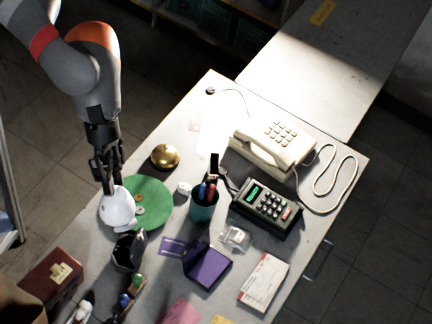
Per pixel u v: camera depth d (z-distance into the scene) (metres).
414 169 3.065
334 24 2.220
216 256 1.623
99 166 1.349
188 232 1.663
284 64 2.066
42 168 2.760
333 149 1.893
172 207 1.680
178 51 3.282
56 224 2.615
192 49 3.305
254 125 1.854
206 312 1.543
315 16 2.228
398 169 3.050
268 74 2.030
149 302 1.536
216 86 1.968
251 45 3.062
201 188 1.589
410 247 2.804
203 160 1.801
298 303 2.572
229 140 1.818
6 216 2.445
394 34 2.242
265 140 1.777
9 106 2.926
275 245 1.678
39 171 2.749
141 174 1.744
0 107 2.915
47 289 1.419
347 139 1.924
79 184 2.742
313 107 1.977
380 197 2.938
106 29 1.305
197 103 1.918
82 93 1.273
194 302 1.553
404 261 2.757
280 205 1.707
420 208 2.935
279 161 1.754
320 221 1.742
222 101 1.936
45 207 2.653
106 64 1.278
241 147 1.805
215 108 1.917
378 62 2.142
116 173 1.451
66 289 1.461
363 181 2.977
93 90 1.288
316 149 1.884
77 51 1.236
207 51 3.278
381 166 3.044
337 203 1.778
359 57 2.141
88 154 2.838
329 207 1.772
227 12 3.004
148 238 1.636
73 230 1.616
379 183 2.984
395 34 2.243
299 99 1.988
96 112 1.316
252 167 1.812
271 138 1.836
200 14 3.137
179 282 1.578
